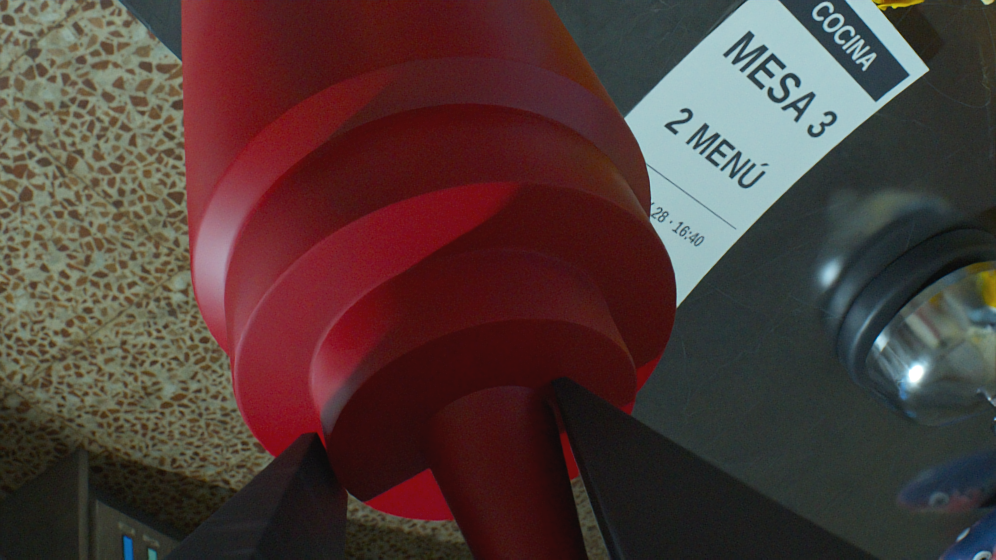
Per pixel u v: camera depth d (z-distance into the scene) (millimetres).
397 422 93
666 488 71
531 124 104
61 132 1259
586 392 91
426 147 97
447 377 91
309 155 102
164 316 1462
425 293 92
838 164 361
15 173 1267
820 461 473
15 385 1450
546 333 92
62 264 1362
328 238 91
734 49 317
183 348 1505
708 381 406
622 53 306
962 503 566
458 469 89
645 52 308
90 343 1449
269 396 99
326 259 92
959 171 386
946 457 520
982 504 579
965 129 374
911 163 374
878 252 396
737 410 424
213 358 1533
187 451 1628
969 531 556
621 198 101
